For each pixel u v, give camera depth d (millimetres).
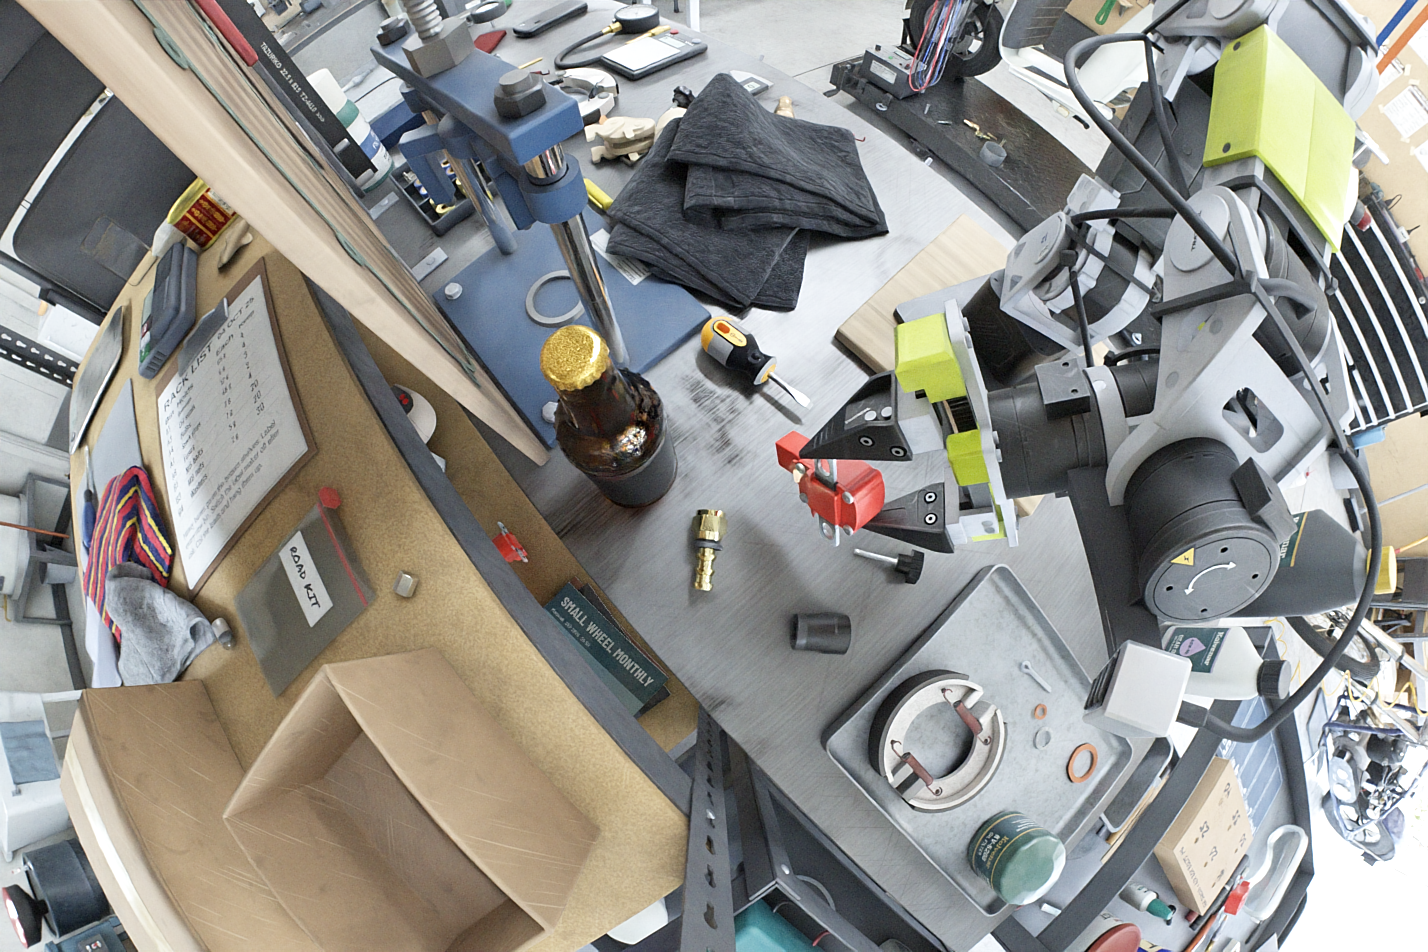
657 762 322
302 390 325
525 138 137
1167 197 86
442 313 387
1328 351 73
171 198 378
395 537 304
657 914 553
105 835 120
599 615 677
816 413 369
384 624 295
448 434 734
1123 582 141
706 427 367
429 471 357
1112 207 181
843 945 351
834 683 337
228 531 301
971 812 316
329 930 172
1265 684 193
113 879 112
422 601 297
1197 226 80
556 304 373
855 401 214
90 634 281
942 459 363
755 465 362
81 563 299
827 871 605
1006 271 299
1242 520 90
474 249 399
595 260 238
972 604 343
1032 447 178
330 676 183
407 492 309
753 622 344
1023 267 268
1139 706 102
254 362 326
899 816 317
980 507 232
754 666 339
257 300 339
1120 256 198
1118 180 168
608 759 282
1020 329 296
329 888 199
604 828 274
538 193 171
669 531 355
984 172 1232
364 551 303
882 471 361
